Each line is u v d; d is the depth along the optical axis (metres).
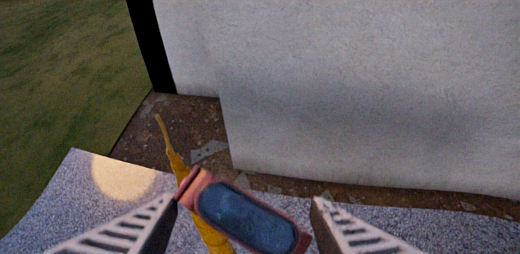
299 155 1.198
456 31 0.607
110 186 0.415
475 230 0.302
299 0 0.701
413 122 0.901
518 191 1.023
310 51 0.816
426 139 0.941
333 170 1.223
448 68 0.697
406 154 1.032
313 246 0.328
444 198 1.130
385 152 1.055
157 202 0.111
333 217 0.102
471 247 0.288
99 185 0.416
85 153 0.470
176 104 1.807
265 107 1.035
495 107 0.740
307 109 0.993
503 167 0.933
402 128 0.937
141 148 1.554
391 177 1.167
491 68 0.652
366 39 0.731
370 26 0.696
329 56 0.810
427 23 0.622
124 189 0.410
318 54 0.816
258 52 0.865
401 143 0.995
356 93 0.884
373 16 0.670
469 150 0.912
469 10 0.561
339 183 1.296
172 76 1.756
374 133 0.995
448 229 0.308
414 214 0.335
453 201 1.109
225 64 0.930
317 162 1.206
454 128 0.856
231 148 1.274
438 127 0.879
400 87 0.813
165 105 1.810
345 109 0.948
